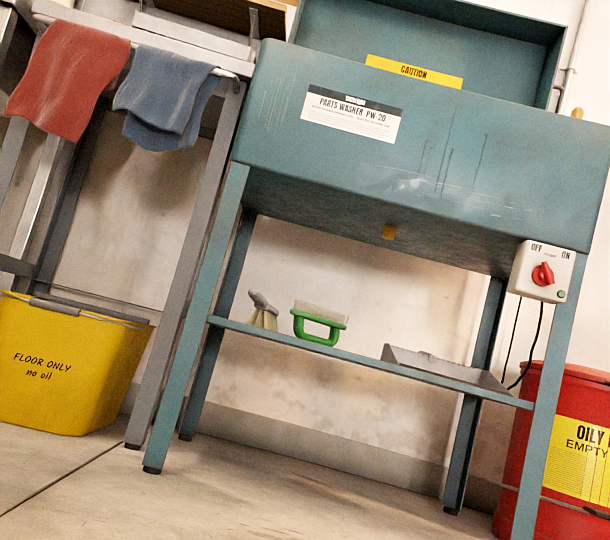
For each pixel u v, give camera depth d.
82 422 1.400
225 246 1.297
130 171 1.937
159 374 1.426
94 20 1.488
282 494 1.356
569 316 1.309
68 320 1.385
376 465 1.849
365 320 1.911
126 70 1.664
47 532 0.828
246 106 1.335
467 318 1.925
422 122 1.341
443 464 1.870
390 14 2.018
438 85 1.352
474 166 1.334
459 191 1.326
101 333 1.388
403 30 2.013
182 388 1.259
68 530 0.851
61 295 1.883
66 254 1.898
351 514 1.350
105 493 1.046
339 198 1.386
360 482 1.757
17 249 1.814
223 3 1.836
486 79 2.001
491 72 2.005
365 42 2.000
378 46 2.001
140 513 0.988
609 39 2.050
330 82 1.343
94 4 1.972
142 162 1.942
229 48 1.518
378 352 1.901
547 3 2.056
